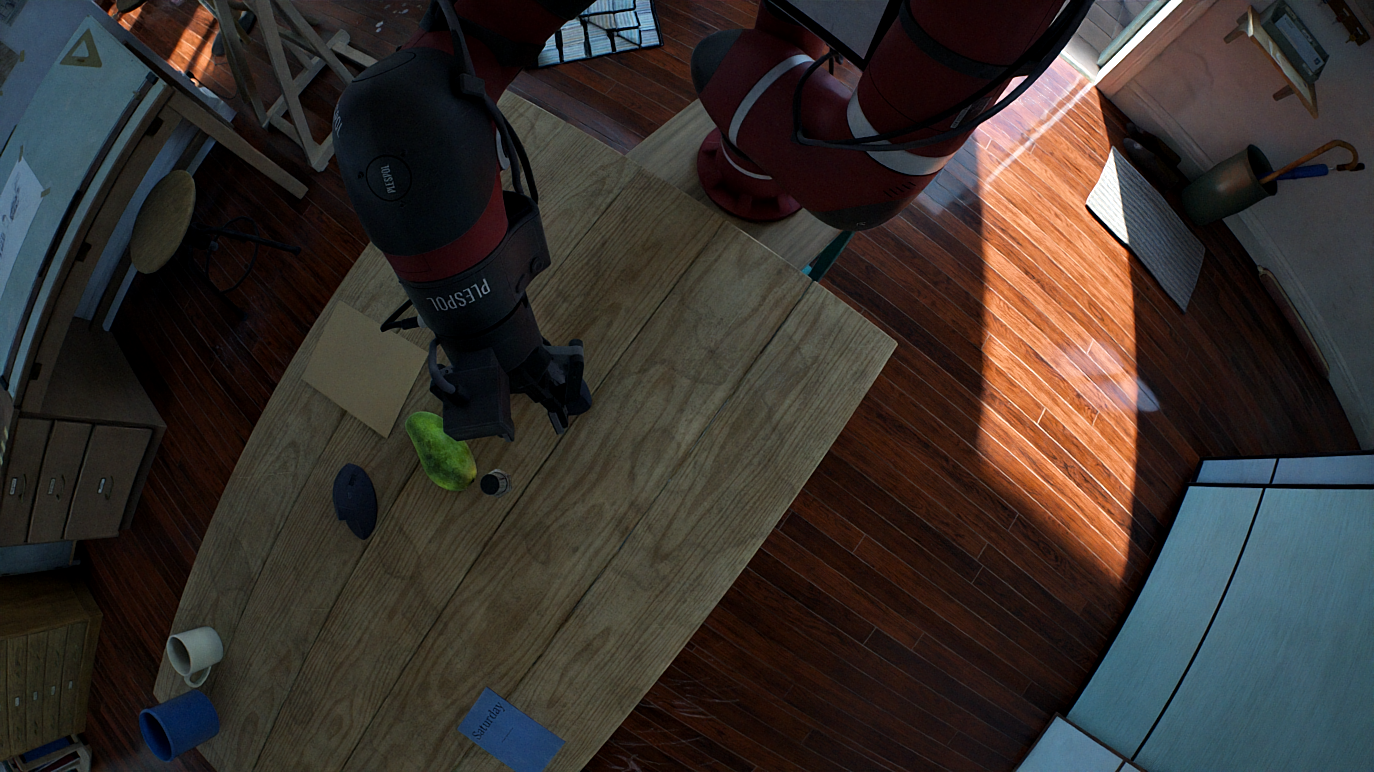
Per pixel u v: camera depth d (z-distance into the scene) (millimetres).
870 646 1467
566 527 757
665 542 756
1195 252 1577
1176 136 1508
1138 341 1551
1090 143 1619
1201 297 1571
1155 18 1216
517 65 334
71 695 1258
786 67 485
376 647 738
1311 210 1152
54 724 1105
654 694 1455
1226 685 886
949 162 1598
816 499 1505
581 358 432
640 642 743
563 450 766
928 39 285
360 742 721
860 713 1449
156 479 1494
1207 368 1546
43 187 733
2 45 448
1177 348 1551
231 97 1637
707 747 1440
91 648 1379
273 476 760
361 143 224
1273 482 1091
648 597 749
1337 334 1366
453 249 290
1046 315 1556
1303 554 841
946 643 1467
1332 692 543
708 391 774
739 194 851
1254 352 1555
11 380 751
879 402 1528
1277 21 732
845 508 1503
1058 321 1554
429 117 229
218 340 1540
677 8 1647
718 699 1454
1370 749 351
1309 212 1167
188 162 1458
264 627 736
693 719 1448
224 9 1058
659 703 1452
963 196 1587
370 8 1664
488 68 294
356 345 775
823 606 1478
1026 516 1500
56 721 1143
